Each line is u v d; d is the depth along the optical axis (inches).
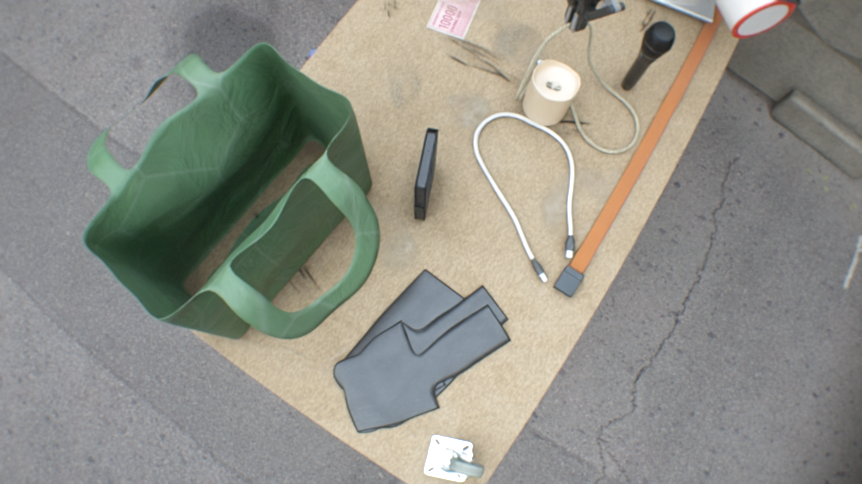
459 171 38.90
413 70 40.49
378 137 39.37
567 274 37.01
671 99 40.04
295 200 29.55
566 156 39.21
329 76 40.35
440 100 40.00
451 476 34.57
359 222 27.45
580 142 39.44
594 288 37.27
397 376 35.73
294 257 34.61
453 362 35.98
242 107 29.03
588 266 37.58
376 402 35.24
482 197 38.52
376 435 35.17
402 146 39.24
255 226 37.89
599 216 38.17
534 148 39.30
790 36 60.44
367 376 35.59
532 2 41.86
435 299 36.86
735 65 70.68
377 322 36.53
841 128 65.64
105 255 27.01
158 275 33.57
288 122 35.20
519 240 37.92
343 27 41.22
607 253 37.78
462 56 40.77
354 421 35.21
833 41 56.51
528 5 41.79
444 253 37.70
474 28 41.29
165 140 27.31
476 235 37.97
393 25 41.28
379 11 41.54
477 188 38.65
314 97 29.52
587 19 30.69
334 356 36.21
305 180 28.99
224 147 29.65
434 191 38.58
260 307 25.28
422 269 37.46
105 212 25.70
